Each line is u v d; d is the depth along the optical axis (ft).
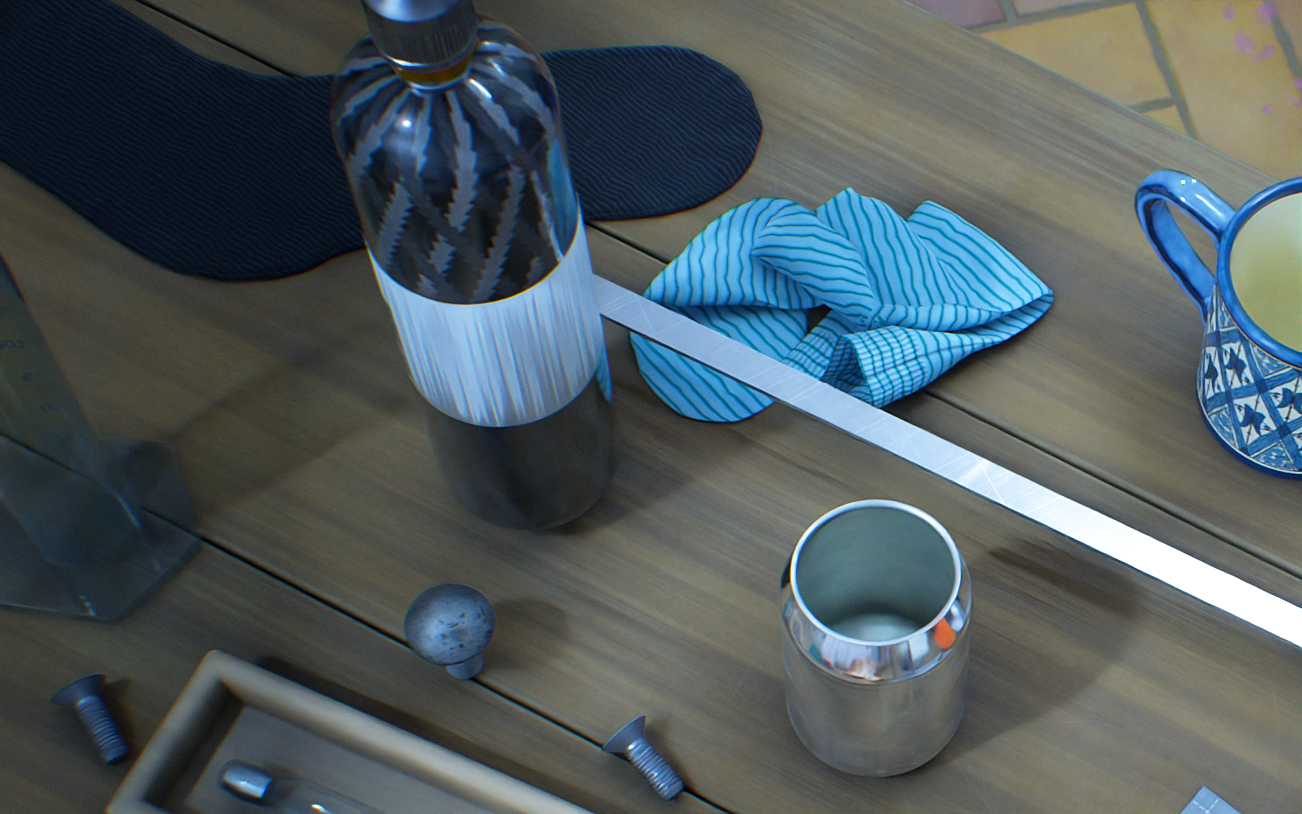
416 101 2.486
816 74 3.575
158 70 3.448
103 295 3.309
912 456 3.245
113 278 3.321
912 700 2.925
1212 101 7.168
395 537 3.211
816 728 3.029
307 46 3.502
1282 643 3.283
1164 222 3.304
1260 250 3.309
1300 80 7.238
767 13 3.609
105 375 3.261
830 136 3.534
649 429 3.313
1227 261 3.154
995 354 3.416
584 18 3.572
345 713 3.009
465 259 2.617
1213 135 7.119
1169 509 3.351
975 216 3.504
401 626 3.161
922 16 3.636
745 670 3.186
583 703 3.145
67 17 3.468
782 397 3.255
